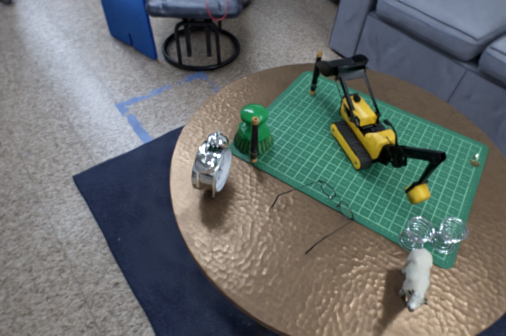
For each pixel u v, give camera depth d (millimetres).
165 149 1496
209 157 724
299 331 649
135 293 1101
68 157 1447
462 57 1497
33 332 1020
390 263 747
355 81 1158
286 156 925
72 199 1317
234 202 826
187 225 780
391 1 1633
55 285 1109
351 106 907
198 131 970
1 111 1598
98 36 2040
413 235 721
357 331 655
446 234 726
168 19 2207
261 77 1144
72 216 1271
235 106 1045
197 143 941
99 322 1046
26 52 1900
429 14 1527
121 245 1202
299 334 646
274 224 794
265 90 1102
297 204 832
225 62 1893
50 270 1139
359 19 1813
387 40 1748
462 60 1529
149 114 1639
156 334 1028
